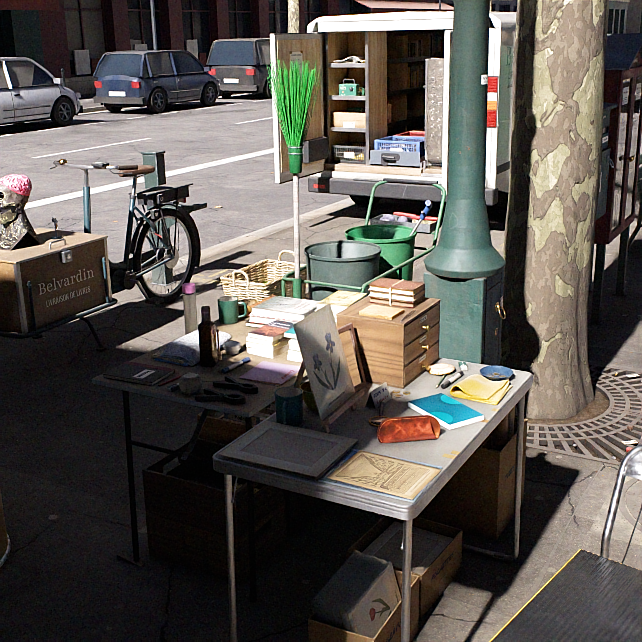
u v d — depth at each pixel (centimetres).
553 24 389.8
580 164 408.2
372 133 874.1
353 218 909.8
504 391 280.4
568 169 406.5
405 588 226.2
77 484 382.3
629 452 216.1
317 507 356.0
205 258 761.1
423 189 830.9
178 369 307.8
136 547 322.9
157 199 600.2
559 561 319.9
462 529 339.1
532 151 410.7
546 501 360.5
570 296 425.8
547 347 430.5
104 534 343.5
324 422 252.3
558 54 392.2
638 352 521.6
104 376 301.6
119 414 451.9
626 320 578.6
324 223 889.2
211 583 311.5
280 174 811.6
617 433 419.4
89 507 363.4
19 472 393.9
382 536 315.4
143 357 319.9
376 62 861.7
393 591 278.3
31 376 505.0
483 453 325.7
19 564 325.1
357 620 257.7
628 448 400.5
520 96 411.9
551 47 392.6
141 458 404.5
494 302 373.4
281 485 233.3
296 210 438.0
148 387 292.6
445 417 261.5
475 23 338.2
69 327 588.5
